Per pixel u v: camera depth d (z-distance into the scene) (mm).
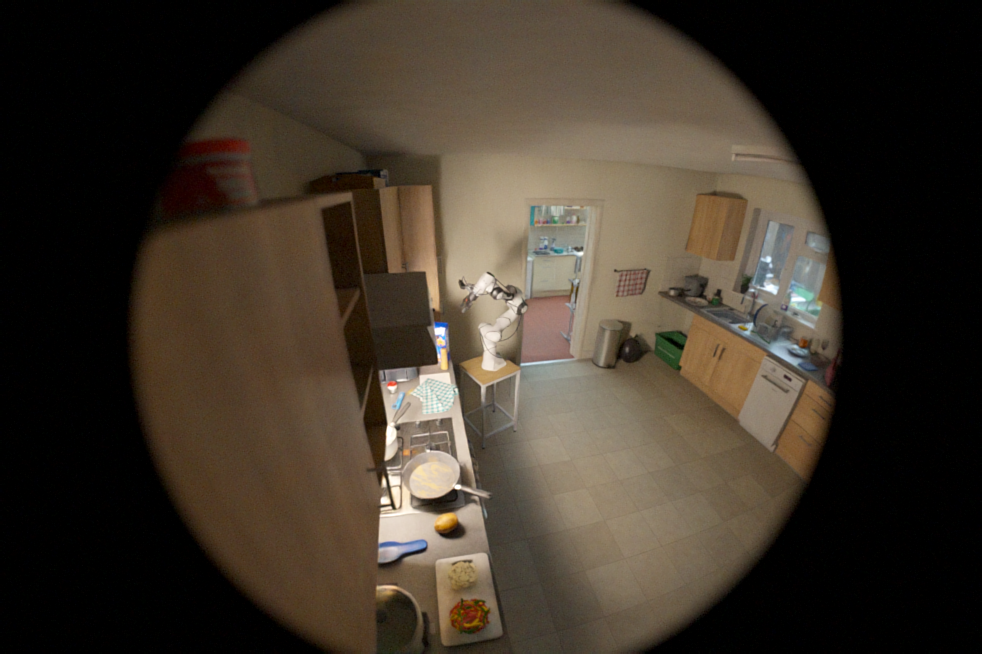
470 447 1861
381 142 1925
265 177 864
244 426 237
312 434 384
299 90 737
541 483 2469
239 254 249
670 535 2009
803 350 2515
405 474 1384
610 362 3979
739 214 3215
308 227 426
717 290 3667
